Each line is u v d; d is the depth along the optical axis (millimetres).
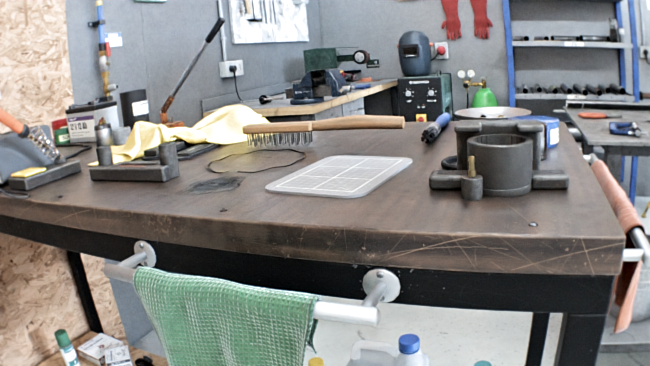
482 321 1857
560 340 383
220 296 419
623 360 1374
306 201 505
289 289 467
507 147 438
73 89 1608
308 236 437
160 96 2078
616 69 2851
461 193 464
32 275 1431
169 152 664
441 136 793
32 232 658
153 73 2025
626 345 1270
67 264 1590
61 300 1549
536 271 357
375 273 419
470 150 469
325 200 502
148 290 455
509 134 494
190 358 458
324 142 833
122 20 1818
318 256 438
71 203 585
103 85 1705
